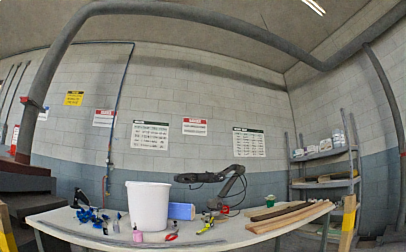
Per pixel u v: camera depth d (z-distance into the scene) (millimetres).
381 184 988
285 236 2040
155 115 2131
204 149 2208
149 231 672
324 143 1800
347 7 1146
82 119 1774
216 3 1740
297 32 2048
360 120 1487
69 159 1570
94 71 2001
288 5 1575
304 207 936
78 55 1962
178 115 2233
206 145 2234
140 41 2398
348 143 1387
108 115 1915
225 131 2386
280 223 685
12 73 1285
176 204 1002
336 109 1945
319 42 2120
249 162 2364
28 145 585
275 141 2639
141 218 681
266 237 610
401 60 614
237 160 2312
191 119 2270
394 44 651
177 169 2020
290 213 839
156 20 1996
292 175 2567
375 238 701
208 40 2489
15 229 275
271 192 2337
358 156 1453
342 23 1497
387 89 869
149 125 2066
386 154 997
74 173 1549
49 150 1470
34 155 1334
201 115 2341
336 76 1900
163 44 2519
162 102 2215
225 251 558
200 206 1962
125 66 2188
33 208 408
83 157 1655
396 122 767
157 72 2325
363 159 1381
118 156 1826
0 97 1073
